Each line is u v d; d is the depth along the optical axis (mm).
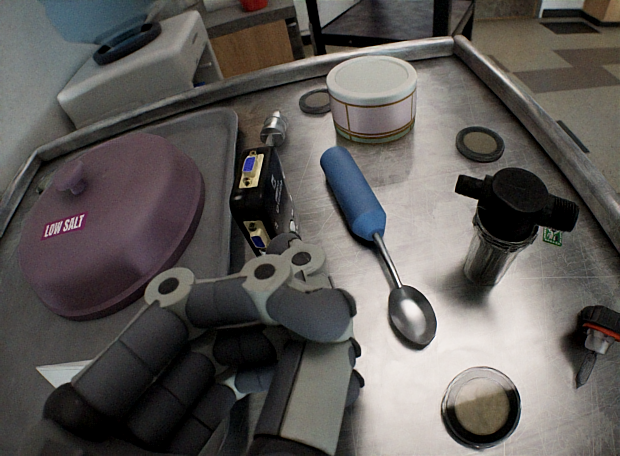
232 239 309
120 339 106
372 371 216
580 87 1845
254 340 140
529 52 2202
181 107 470
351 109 326
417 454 178
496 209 175
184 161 340
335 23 1327
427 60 455
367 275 263
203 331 134
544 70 2019
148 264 277
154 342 111
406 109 327
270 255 135
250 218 209
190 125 431
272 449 94
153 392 119
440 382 203
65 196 295
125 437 105
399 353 220
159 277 133
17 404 229
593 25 2446
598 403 166
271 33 942
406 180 316
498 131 338
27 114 549
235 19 890
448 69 432
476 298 233
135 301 280
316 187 330
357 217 264
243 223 214
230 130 387
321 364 119
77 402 87
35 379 243
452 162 320
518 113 335
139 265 271
